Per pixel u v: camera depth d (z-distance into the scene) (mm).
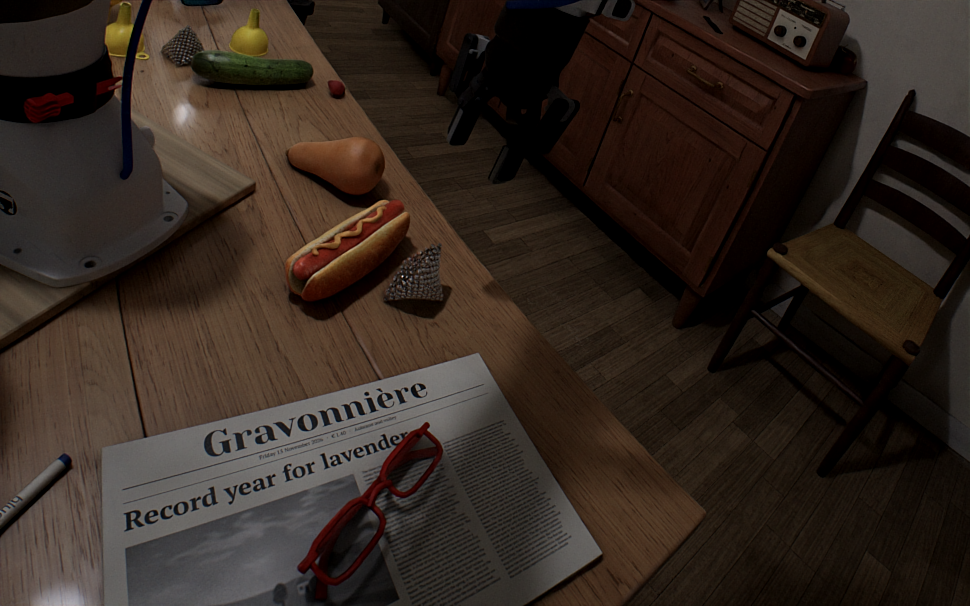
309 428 361
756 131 1474
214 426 333
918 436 1481
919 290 1455
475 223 1782
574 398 484
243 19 919
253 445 333
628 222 1715
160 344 372
